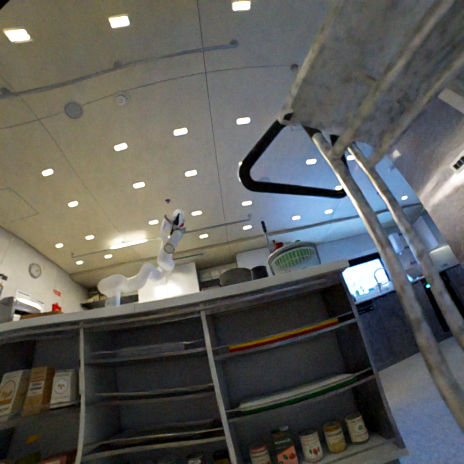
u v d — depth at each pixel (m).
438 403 0.961
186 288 3.224
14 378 0.817
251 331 1.103
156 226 2.636
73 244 2.511
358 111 0.349
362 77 0.327
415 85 0.359
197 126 1.693
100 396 0.795
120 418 0.872
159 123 1.584
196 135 1.762
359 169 2.514
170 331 1.108
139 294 3.185
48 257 2.585
